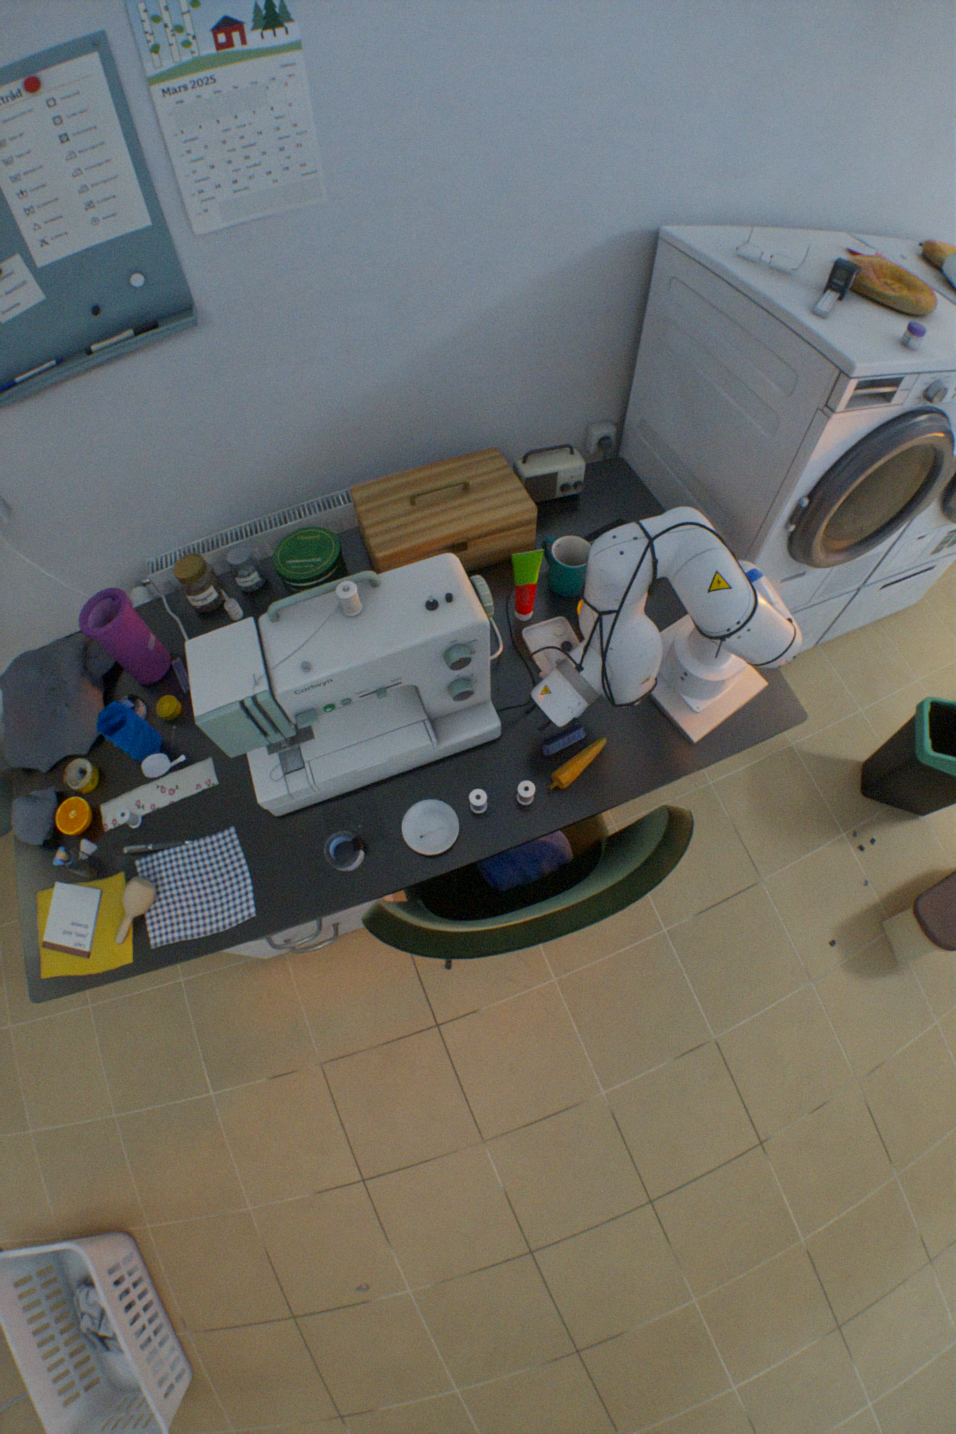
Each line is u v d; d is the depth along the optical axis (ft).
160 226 2.352
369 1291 3.536
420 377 3.966
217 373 3.320
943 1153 3.762
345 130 2.302
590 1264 3.636
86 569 4.148
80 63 1.464
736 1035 4.495
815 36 2.158
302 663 2.367
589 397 4.672
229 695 2.339
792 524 3.578
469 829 3.040
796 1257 3.502
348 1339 3.307
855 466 3.116
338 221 2.764
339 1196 3.936
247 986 4.766
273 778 2.879
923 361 2.527
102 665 3.423
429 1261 3.678
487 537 3.576
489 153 2.655
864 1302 3.191
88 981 2.638
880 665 6.172
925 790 4.822
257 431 3.833
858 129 2.812
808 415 2.898
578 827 3.764
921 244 3.598
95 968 2.668
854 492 4.270
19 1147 3.891
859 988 4.592
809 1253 3.505
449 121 2.419
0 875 5.162
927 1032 4.327
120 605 3.081
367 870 2.946
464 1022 4.644
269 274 2.895
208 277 2.755
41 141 1.684
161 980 4.761
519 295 3.617
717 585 1.968
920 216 3.599
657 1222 3.781
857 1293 3.247
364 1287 3.521
